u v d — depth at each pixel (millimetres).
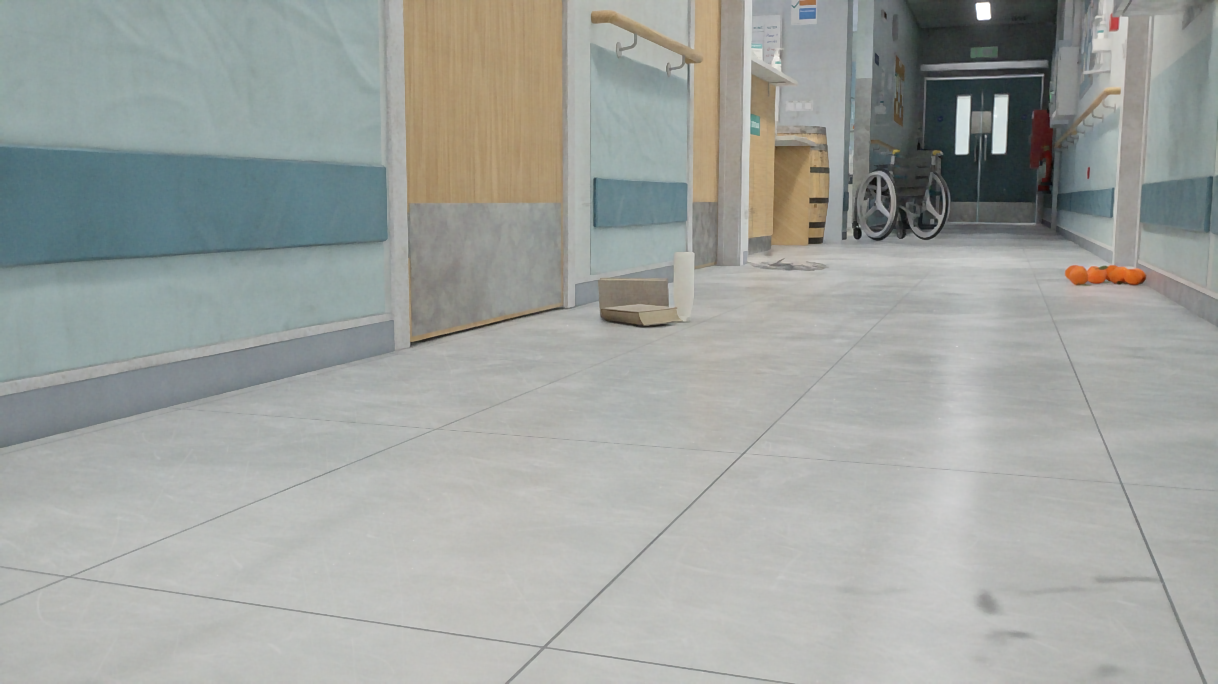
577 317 3128
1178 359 2320
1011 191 16122
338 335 2218
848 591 940
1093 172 7306
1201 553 1042
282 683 759
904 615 886
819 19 9026
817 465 1386
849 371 2149
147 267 1722
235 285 1922
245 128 1929
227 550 1046
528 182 3098
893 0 12355
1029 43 15593
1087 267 5525
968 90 16156
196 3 1799
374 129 2323
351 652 811
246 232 1922
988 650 817
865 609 898
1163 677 771
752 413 1724
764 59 9200
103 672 776
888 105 12344
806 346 2516
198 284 1833
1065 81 9347
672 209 4395
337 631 851
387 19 2343
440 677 769
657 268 4264
